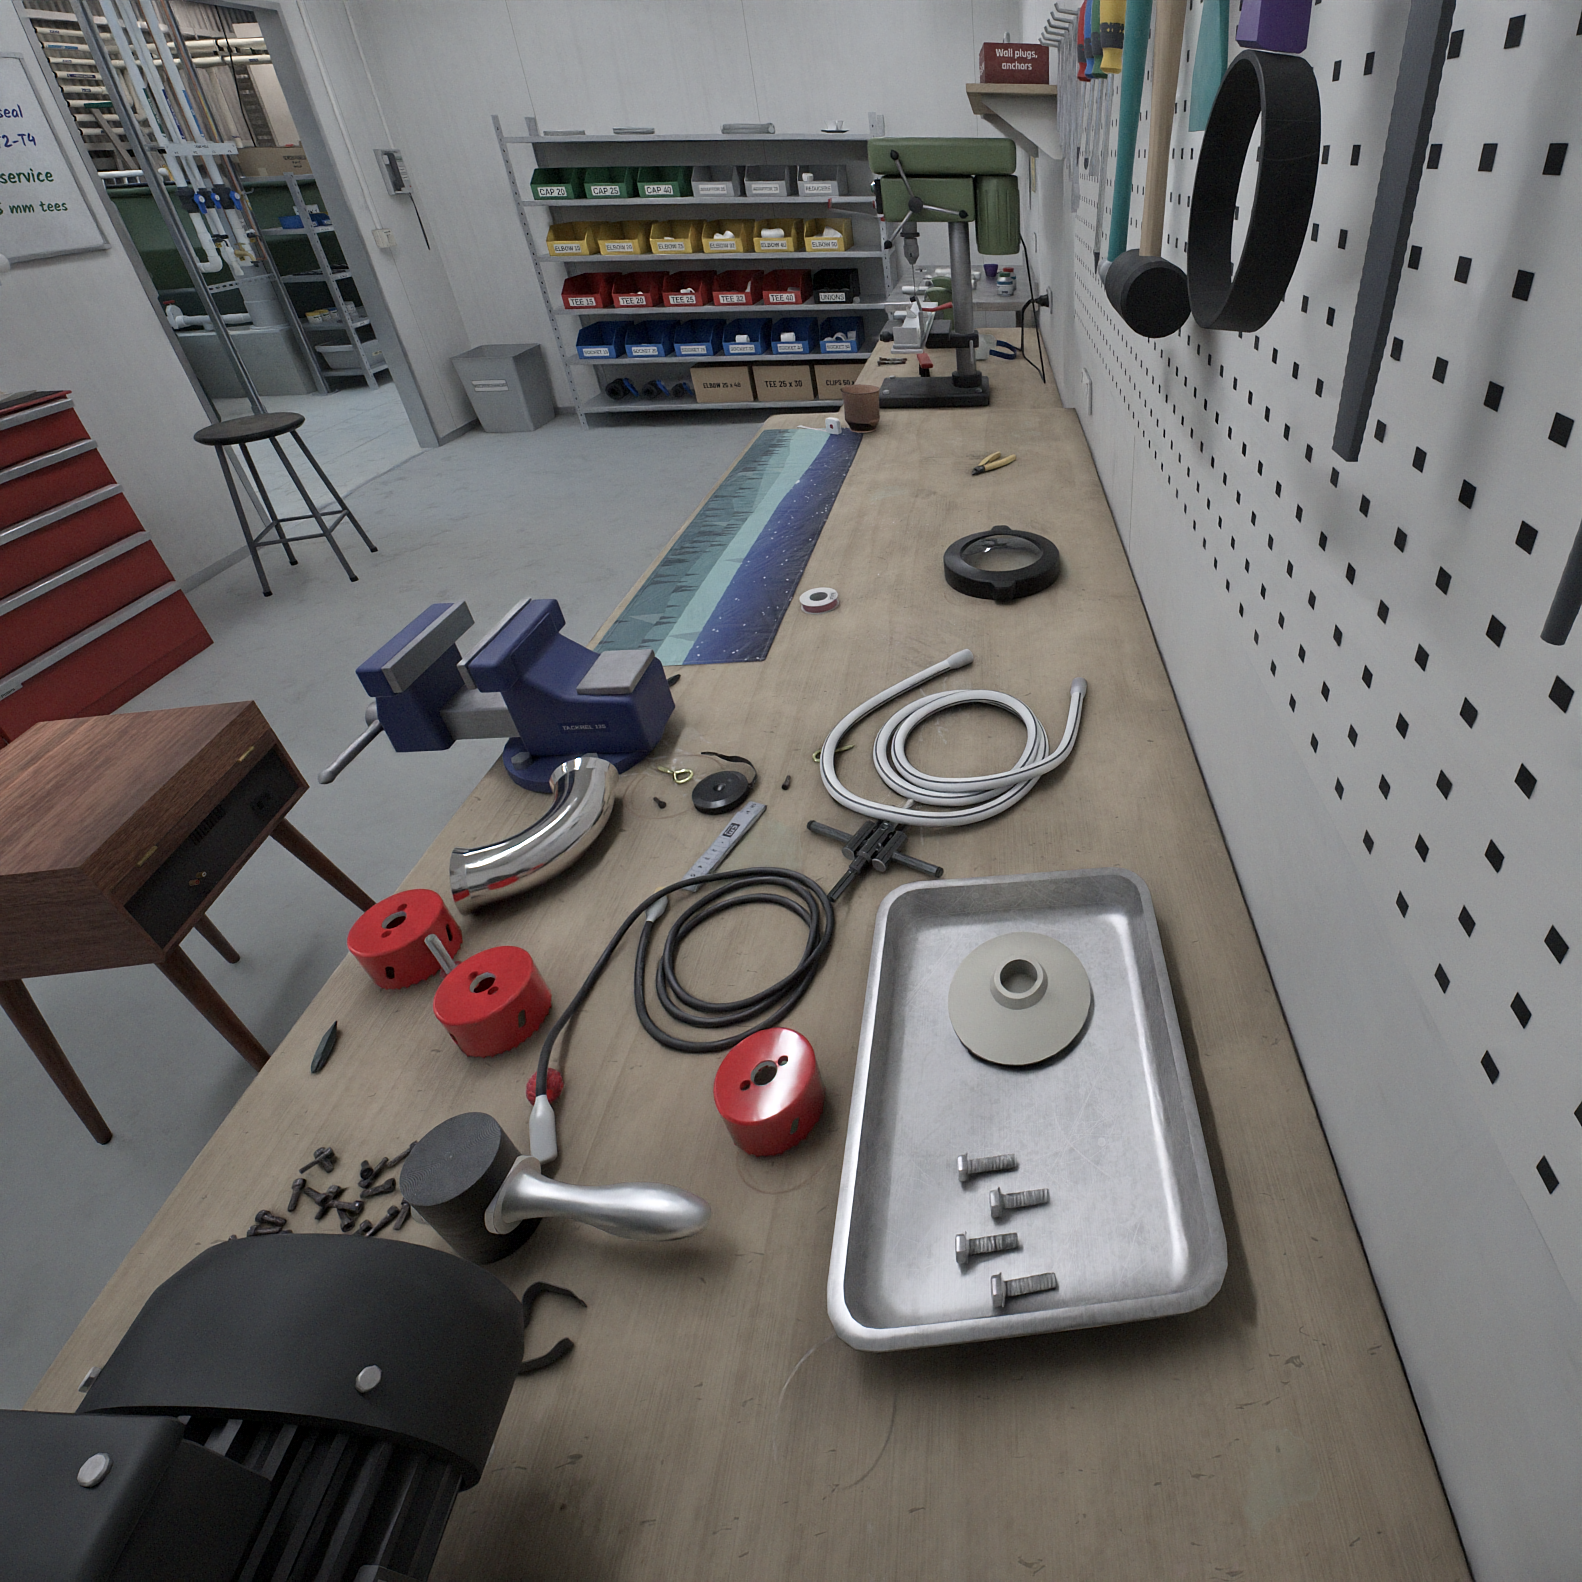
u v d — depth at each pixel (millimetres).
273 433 2645
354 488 3754
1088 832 733
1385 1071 424
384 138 3909
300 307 5390
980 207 2084
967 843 719
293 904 1653
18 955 999
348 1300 272
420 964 576
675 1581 323
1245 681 658
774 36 4008
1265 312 348
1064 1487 356
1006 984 579
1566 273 233
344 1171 465
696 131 4182
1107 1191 469
